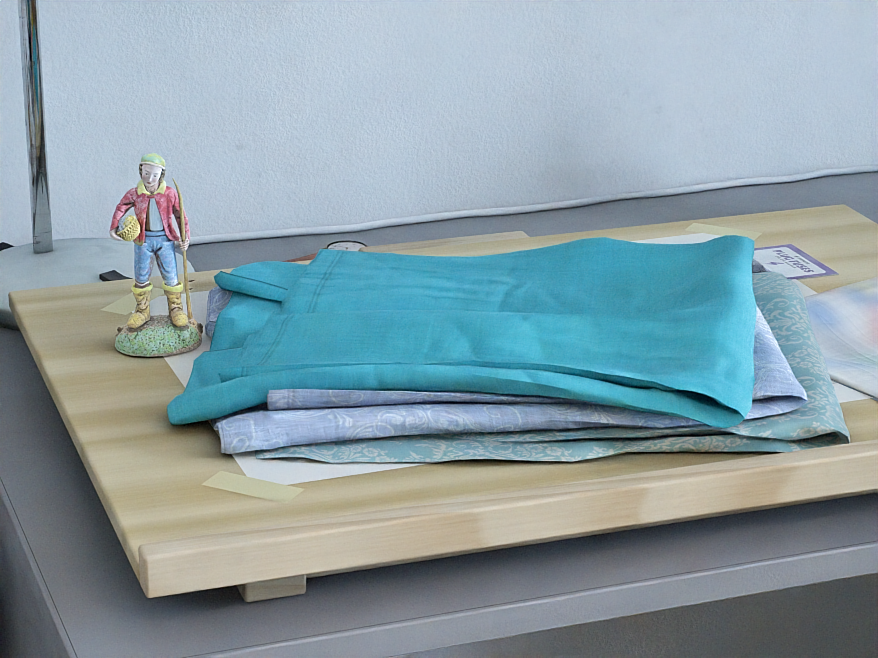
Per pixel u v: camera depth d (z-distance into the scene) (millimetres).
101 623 1075
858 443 1161
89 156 1589
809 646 1976
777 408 1181
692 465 1159
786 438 1168
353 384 1177
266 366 1206
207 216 1636
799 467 1139
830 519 1190
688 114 1748
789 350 1251
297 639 1062
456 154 1690
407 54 1648
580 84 1706
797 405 1182
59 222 1598
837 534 1173
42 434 1289
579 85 1706
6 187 1576
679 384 1152
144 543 1069
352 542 1066
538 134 1708
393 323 1243
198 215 1634
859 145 1814
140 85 1584
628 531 1174
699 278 1293
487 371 1167
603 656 1901
